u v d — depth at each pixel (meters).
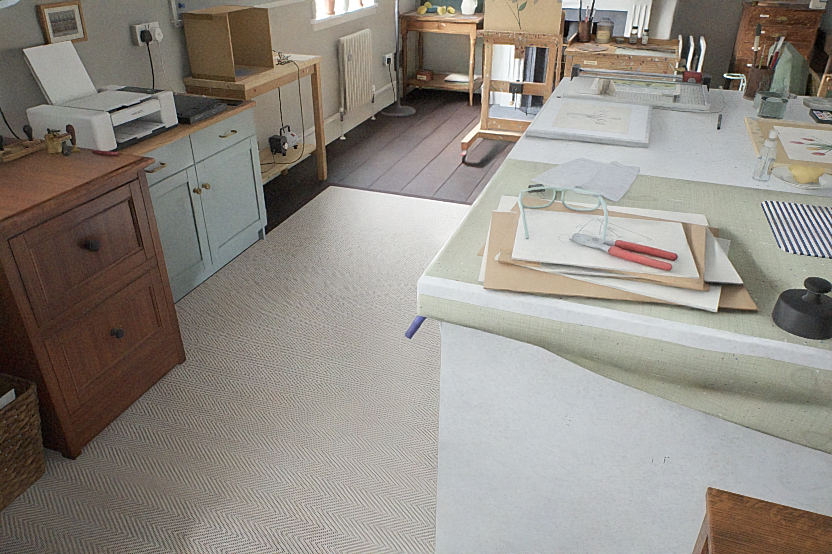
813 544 0.952
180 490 1.824
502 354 1.245
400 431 2.045
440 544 1.583
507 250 1.082
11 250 1.602
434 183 4.004
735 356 0.922
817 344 0.898
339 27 4.598
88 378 1.929
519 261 1.065
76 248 1.803
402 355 2.403
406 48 5.646
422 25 5.490
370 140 4.776
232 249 2.967
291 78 3.474
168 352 2.258
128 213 1.970
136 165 1.926
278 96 3.983
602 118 1.863
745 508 1.010
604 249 1.055
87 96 2.363
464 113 5.479
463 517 1.507
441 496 1.498
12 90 2.296
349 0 4.996
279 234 3.317
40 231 1.671
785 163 1.553
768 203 1.349
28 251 1.650
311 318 2.620
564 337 1.001
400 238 3.291
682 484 1.248
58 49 2.334
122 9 2.706
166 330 2.224
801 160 1.572
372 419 2.093
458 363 1.292
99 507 1.768
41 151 2.005
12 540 1.672
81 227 1.807
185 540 1.678
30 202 1.646
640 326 0.951
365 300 2.749
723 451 1.181
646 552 1.365
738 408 1.013
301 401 2.167
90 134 2.152
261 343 2.462
